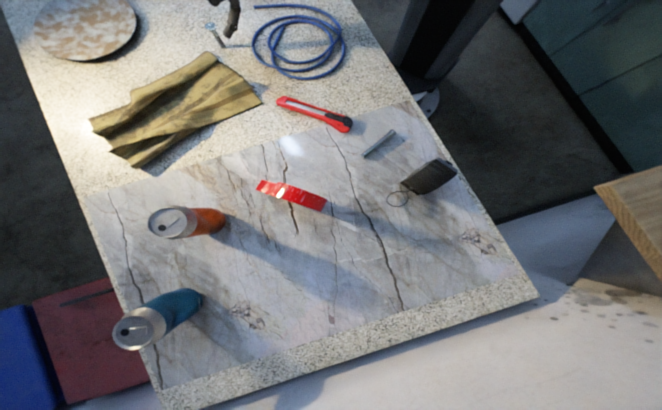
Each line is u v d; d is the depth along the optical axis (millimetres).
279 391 395
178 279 402
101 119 442
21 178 1194
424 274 399
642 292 357
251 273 403
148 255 408
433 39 870
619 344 288
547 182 1164
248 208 418
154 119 443
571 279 456
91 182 428
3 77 1272
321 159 428
